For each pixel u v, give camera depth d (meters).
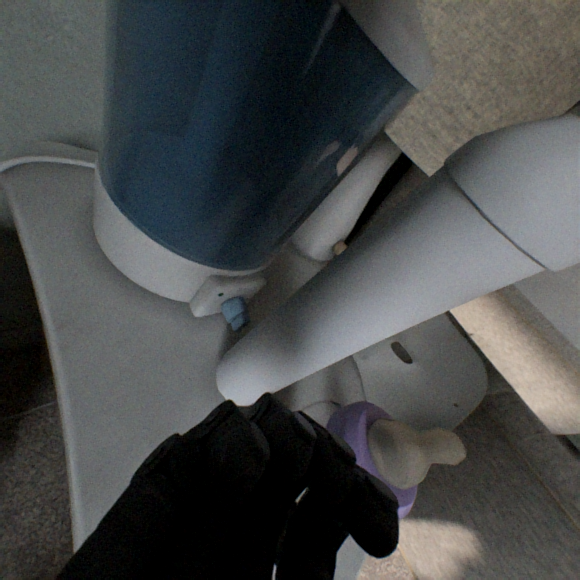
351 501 0.065
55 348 0.198
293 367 0.163
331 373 0.331
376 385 0.351
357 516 0.062
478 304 1.047
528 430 0.479
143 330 0.233
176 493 0.062
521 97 0.238
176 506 0.061
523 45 0.220
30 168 0.259
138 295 0.246
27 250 0.223
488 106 0.239
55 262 0.226
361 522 0.062
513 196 0.081
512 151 0.083
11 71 0.271
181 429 0.211
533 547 0.483
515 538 0.496
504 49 0.222
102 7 0.259
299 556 0.076
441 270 0.097
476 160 0.088
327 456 0.062
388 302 0.112
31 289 0.509
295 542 0.077
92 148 0.343
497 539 0.513
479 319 1.052
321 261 0.451
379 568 0.849
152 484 0.060
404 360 0.439
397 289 0.108
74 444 0.180
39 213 0.241
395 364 0.358
